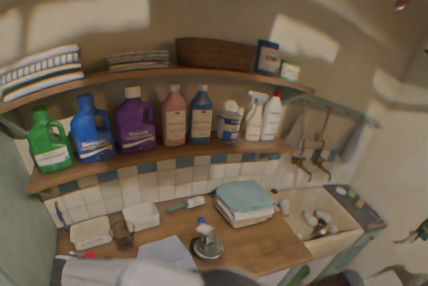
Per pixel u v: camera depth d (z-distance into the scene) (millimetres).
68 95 574
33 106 550
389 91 688
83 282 303
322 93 760
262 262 970
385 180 1146
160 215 1126
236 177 1190
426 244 947
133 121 638
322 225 1402
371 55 497
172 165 1007
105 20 370
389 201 1181
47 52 316
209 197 1218
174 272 237
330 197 1392
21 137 629
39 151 603
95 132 619
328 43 491
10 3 204
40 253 791
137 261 252
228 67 498
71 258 376
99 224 996
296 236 1070
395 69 535
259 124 773
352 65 579
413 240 976
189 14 406
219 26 459
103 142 663
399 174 999
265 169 1187
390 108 800
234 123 732
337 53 532
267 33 484
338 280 1998
